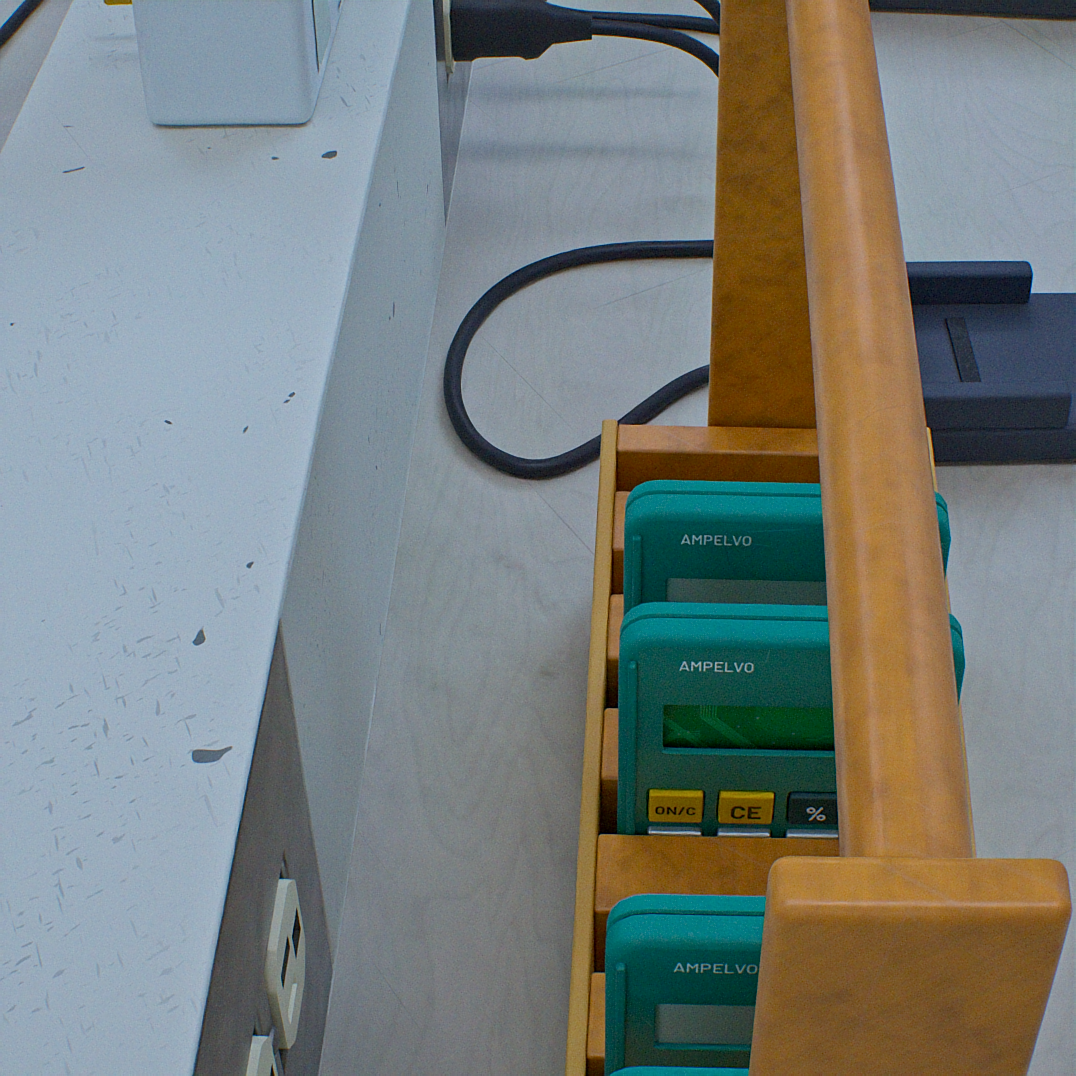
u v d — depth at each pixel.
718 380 0.542
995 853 0.523
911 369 0.273
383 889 0.520
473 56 0.710
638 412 0.643
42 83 0.574
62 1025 0.349
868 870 0.207
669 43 0.705
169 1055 0.344
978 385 0.615
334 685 0.495
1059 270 0.702
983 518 0.613
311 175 0.534
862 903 0.204
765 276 0.520
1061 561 0.599
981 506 0.617
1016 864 0.207
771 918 0.206
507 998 0.496
